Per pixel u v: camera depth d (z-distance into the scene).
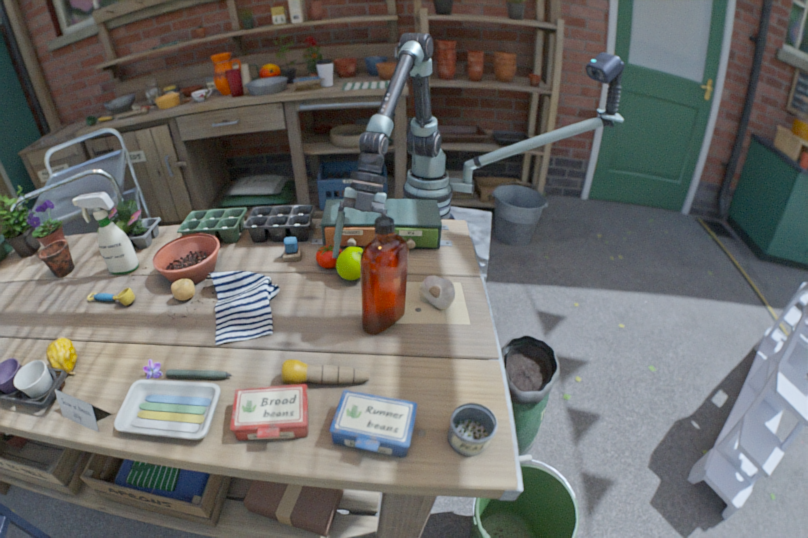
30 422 0.720
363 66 2.137
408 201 0.942
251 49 2.258
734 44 1.183
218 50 2.291
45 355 0.853
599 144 2.110
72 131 2.406
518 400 1.060
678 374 1.351
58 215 1.617
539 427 1.121
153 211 2.594
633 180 2.195
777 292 1.495
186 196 2.467
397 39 1.985
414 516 0.713
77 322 0.917
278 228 0.975
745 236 1.840
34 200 2.933
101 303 0.954
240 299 0.844
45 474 1.143
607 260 1.937
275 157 2.805
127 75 2.495
